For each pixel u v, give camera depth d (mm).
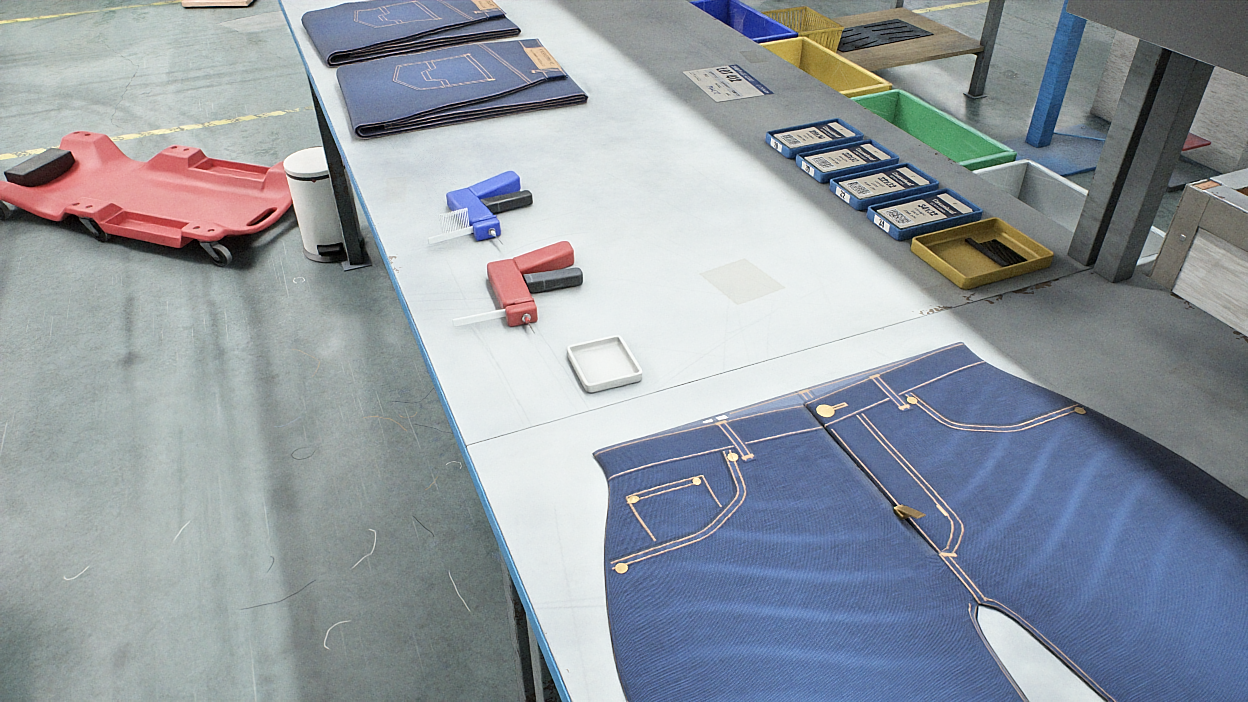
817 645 646
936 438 817
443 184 1248
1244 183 1110
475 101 1423
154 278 2561
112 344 2310
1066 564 701
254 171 2961
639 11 1866
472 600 1657
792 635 653
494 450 820
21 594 1683
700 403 868
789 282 1037
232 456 1972
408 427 2040
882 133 1363
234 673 1543
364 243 2702
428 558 1737
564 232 1136
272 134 3354
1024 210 1165
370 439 2010
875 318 977
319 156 2537
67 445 2008
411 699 1499
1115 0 714
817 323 971
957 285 1023
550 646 655
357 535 1786
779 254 1086
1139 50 923
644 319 982
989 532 728
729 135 1365
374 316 2394
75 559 1748
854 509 750
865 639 649
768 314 986
